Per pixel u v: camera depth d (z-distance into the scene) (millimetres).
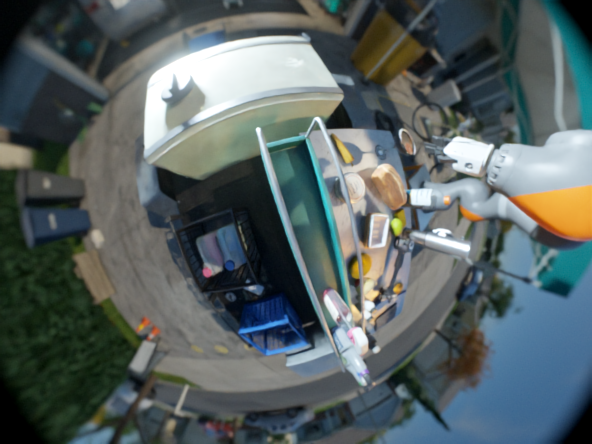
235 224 453
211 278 595
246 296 786
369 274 489
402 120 1366
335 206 413
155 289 1012
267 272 792
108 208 624
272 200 739
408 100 1416
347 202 232
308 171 345
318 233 375
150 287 984
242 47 183
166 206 568
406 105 1411
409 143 287
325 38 881
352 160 371
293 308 856
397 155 443
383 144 421
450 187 401
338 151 389
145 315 958
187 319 1180
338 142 364
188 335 1206
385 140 421
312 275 392
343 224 427
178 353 1185
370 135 404
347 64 1080
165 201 530
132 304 865
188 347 1226
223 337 1340
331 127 736
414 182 593
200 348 1283
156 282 1013
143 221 889
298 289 853
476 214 261
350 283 473
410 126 1484
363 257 437
